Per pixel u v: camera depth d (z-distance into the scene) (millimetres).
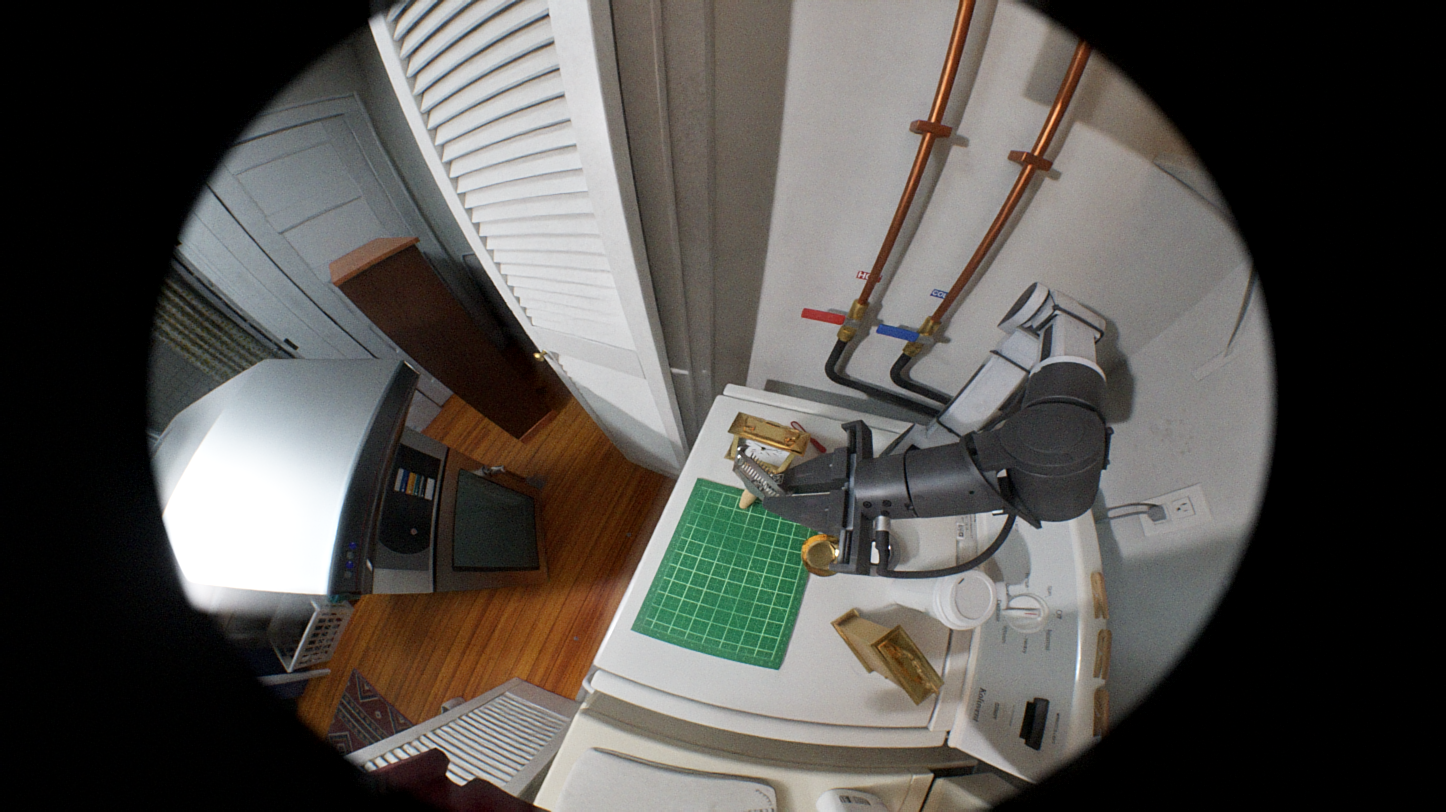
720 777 155
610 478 1370
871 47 132
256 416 212
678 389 749
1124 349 274
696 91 205
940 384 541
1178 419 175
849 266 398
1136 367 262
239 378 230
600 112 162
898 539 390
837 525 179
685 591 352
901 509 160
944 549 369
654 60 161
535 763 291
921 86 152
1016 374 257
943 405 591
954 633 274
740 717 226
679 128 251
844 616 314
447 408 1663
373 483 305
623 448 1218
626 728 215
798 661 279
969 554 357
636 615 328
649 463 1273
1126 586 168
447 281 1415
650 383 569
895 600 319
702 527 418
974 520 395
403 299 661
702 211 354
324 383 321
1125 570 184
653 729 226
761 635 307
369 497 288
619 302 408
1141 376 251
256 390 229
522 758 298
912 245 331
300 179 426
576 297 433
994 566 313
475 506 1099
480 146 213
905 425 540
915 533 394
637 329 429
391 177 792
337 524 217
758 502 444
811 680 258
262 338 1110
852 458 219
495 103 166
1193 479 133
